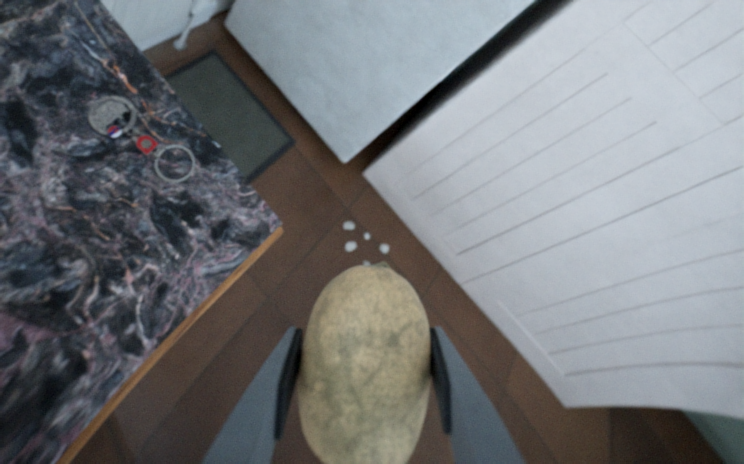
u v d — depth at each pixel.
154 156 0.393
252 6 1.463
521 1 0.994
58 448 0.286
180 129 0.418
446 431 0.121
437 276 1.468
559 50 1.051
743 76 0.879
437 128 1.315
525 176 1.219
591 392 1.347
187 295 0.346
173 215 0.374
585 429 1.422
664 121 0.982
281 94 1.576
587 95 1.057
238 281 1.178
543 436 1.343
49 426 0.287
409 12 1.156
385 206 1.524
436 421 1.216
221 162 0.419
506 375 1.384
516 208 1.270
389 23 1.201
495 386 1.348
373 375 0.124
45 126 0.364
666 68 0.945
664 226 1.059
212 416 1.006
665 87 0.959
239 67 1.556
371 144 1.641
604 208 1.125
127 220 0.355
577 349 1.326
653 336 1.179
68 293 0.314
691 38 0.906
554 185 1.182
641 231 1.093
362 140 1.405
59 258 0.322
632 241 1.115
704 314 1.087
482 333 1.426
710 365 1.122
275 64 1.500
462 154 1.305
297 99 1.501
